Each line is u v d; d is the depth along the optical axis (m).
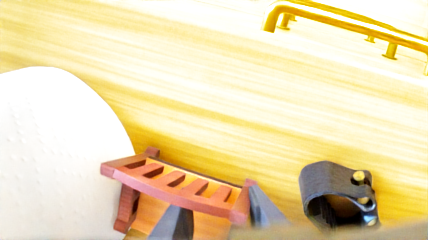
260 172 0.202
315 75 0.189
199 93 0.192
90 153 0.159
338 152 0.199
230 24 0.198
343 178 0.187
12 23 0.182
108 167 0.136
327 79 0.189
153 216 0.179
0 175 0.108
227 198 0.166
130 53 0.187
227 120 0.195
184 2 0.443
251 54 0.186
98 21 0.182
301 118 0.194
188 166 0.202
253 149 0.199
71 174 0.141
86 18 0.182
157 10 0.183
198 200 0.138
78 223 0.135
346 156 0.199
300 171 0.201
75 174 0.143
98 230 0.151
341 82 0.189
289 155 0.199
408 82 0.189
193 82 0.190
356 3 0.899
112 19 0.182
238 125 0.196
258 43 0.185
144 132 0.197
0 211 0.102
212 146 0.199
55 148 0.139
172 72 0.189
